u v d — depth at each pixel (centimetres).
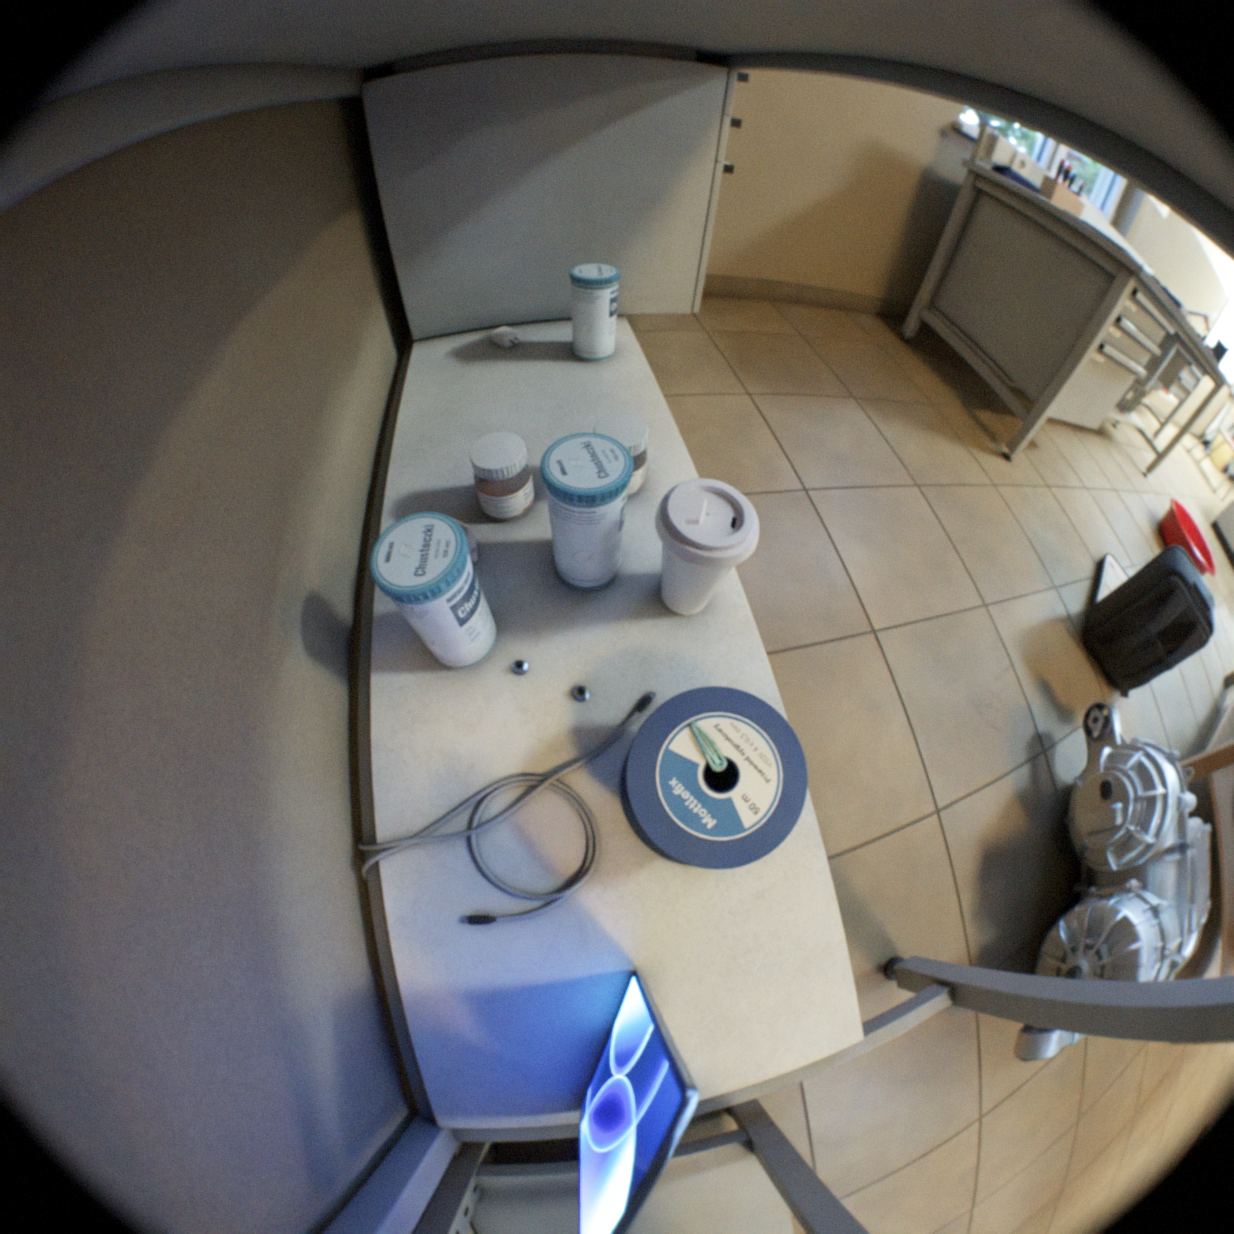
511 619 52.1
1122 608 63.8
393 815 41.3
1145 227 59.3
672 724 39.1
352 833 42.9
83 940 8.2
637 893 39.4
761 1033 32.4
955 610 77.6
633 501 61.0
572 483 39.7
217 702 26.2
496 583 54.2
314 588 45.3
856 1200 25.9
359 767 44.9
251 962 20.4
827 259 119.7
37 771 9.2
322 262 43.7
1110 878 41.0
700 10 16.6
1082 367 68.7
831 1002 33.6
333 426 52.3
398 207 54.2
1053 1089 28.6
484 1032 31.7
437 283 70.1
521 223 63.3
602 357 76.1
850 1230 10.1
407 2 10.0
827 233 110.4
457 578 36.6
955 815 59.3
